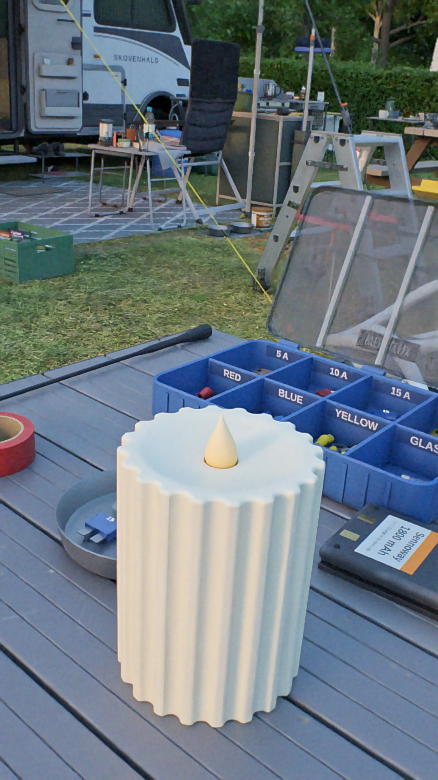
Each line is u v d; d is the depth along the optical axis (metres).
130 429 0.501
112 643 0.311
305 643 0.317
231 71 5.129
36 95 6.422
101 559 0.342
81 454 0.464
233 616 0.254
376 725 0.277
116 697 0.283
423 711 0.285
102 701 0.281
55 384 0.565
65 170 7.473
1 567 0.354
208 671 0.264
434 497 0.394
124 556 0.266
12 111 6.462
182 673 0.264
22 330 2.840
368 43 33.304
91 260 3.916
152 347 0.630
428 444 0.445
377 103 10.290
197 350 0.653
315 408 0.479
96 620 0.324
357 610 0.341
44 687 0.291
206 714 0.273
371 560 0.350
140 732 0.269
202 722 0.275
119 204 5.719
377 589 0.350
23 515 0.400
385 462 0.463
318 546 0.386
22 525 0.388
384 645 0.319
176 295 3.375
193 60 4.770
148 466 0.252
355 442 0.480
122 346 2.750
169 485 0.241
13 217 5.007
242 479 0.253
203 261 4.001
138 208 5.591
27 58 6.272
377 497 0.403
